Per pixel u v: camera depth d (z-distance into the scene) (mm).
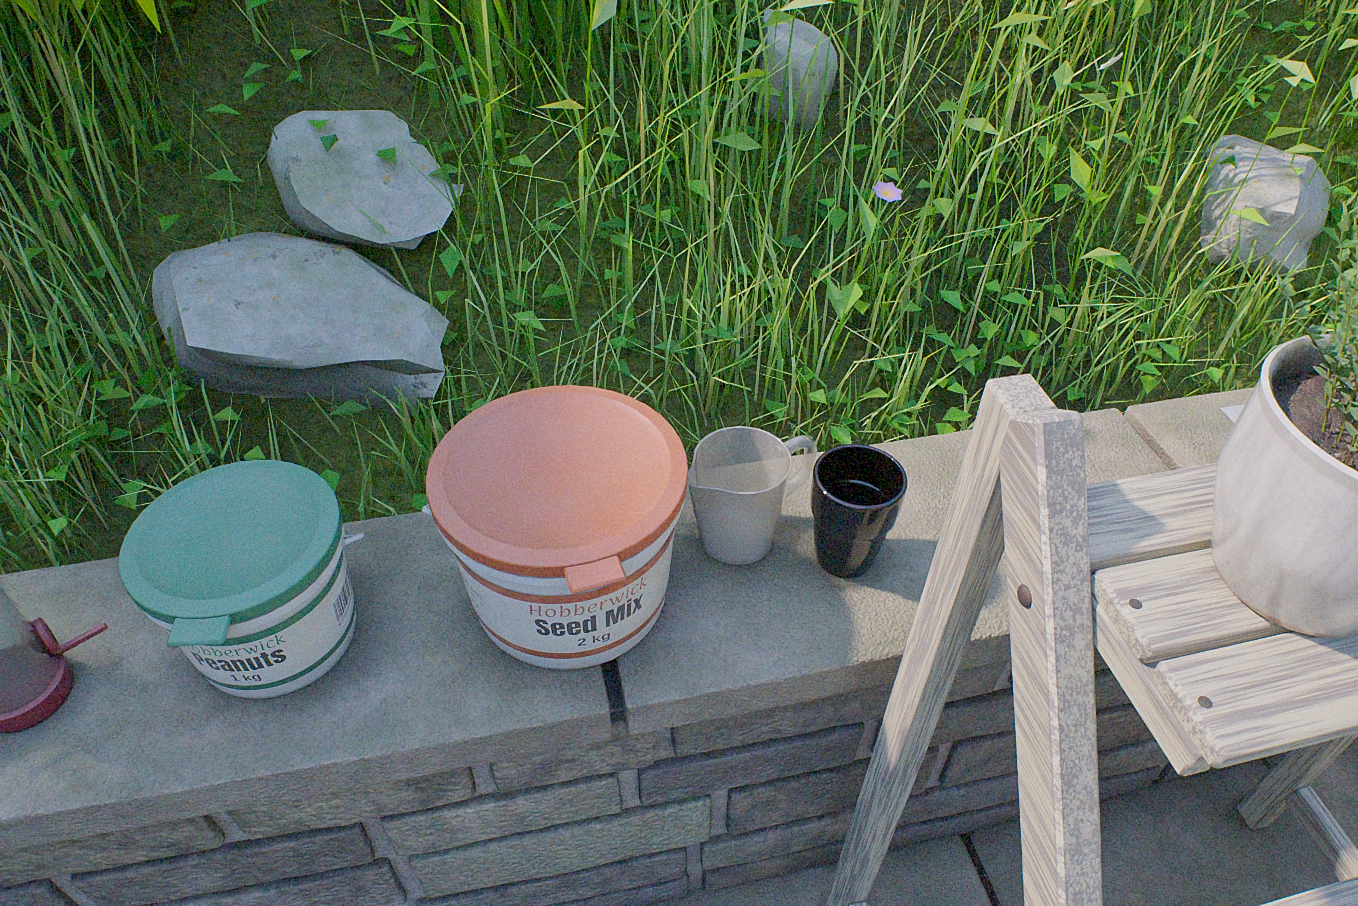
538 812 865
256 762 696
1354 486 397
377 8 957
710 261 1002
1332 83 1190
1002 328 1120
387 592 817
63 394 925
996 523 574
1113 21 1073
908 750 762
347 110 948
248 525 701
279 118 948
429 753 719
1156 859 1131
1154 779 1208
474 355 1009
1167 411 1014
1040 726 529
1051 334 1074
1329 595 435
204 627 633
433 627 791
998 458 535
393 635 784
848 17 1023
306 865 839
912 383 1097
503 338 1014
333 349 891
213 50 930
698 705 761
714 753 874
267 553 682
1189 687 453
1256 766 1223
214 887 830
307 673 734
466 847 889
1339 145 1199
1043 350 1128
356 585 822
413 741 712
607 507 686
